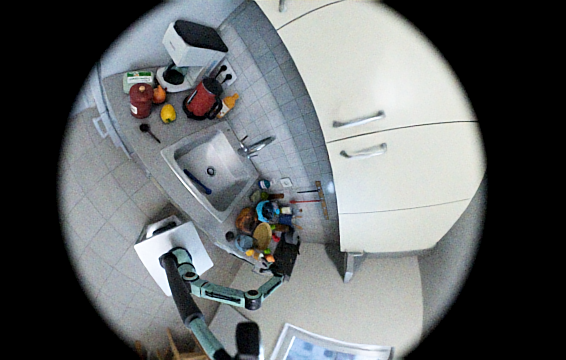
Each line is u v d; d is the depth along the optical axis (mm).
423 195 225
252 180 878
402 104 140
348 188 369
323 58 160
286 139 667
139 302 413
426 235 291
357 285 781
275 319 828
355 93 186
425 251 434
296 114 542
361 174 314
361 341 332
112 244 416
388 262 757
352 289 777
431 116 106
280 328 725
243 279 1419
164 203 935
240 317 876
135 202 682
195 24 157
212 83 384
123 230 539
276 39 296
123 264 448
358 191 358
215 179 787
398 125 176
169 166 411
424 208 244
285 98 503
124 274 419
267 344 595
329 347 429
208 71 411
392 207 324
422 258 482
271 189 1037
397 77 109
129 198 635
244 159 829
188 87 435
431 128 121
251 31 281
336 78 182
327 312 709
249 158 800
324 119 263
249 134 739
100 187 393
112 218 468
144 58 174
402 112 151
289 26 123
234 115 674
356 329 448
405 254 558
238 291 326
